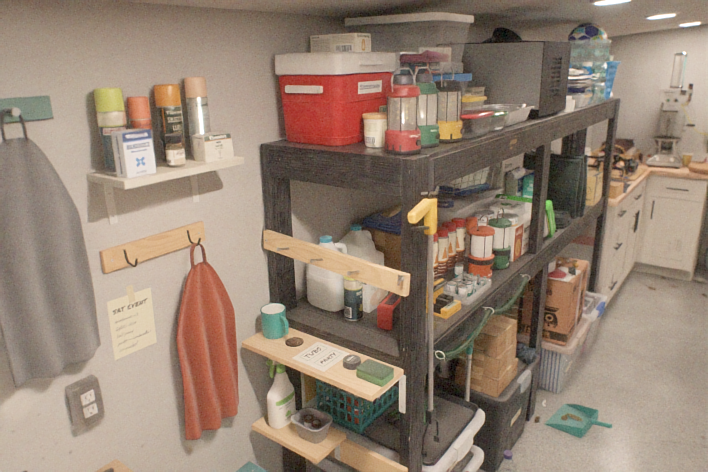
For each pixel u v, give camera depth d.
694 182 4.217
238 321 1.822
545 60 2.171
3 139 1.120
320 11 1.807
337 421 2.076
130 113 1.337
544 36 3.710
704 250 4.837
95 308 1.359
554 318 2.916
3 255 1.166
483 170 2.600
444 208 2.416
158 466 1.650
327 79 1.581
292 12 1.768
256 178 1.781
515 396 2.421
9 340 1.198
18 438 1.294
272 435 1.842
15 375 1.212
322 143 1.667
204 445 1.790
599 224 3.439
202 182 1.609
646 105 4.826
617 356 3.403
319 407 2.126
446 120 1.653
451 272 2.246
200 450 1.779
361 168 1.523
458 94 1.640
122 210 1.417
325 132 1.647
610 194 3.507
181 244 1.565
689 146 4.706
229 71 1.621
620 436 2.688
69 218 1.271
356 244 2.002
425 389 2.261
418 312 1.582
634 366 3.289
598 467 2.488
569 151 3.954
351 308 1.837
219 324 1.667
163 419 1.636
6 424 1.266
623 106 4.939
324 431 1.790
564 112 2.496
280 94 1.805
